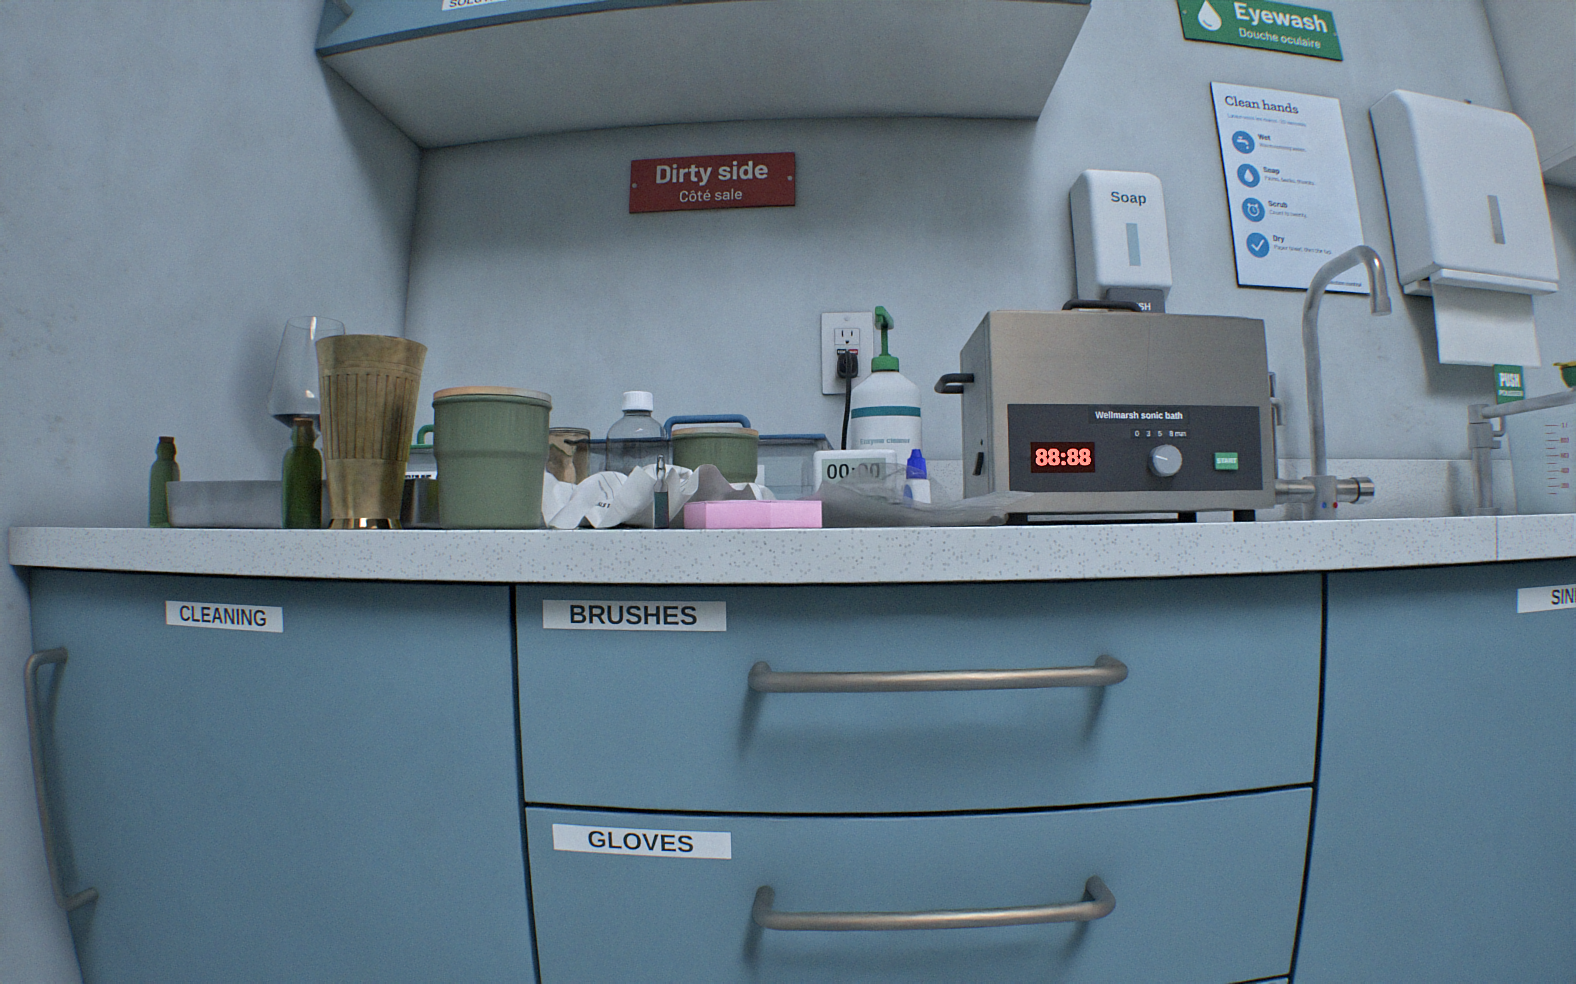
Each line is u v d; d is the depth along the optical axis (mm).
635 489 574
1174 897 456
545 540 460
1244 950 452
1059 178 1131
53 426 526
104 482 587
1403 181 1051
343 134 948
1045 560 449
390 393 529
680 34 916
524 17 854
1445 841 449
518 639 478
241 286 775
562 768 474
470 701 478
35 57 453
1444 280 1010
